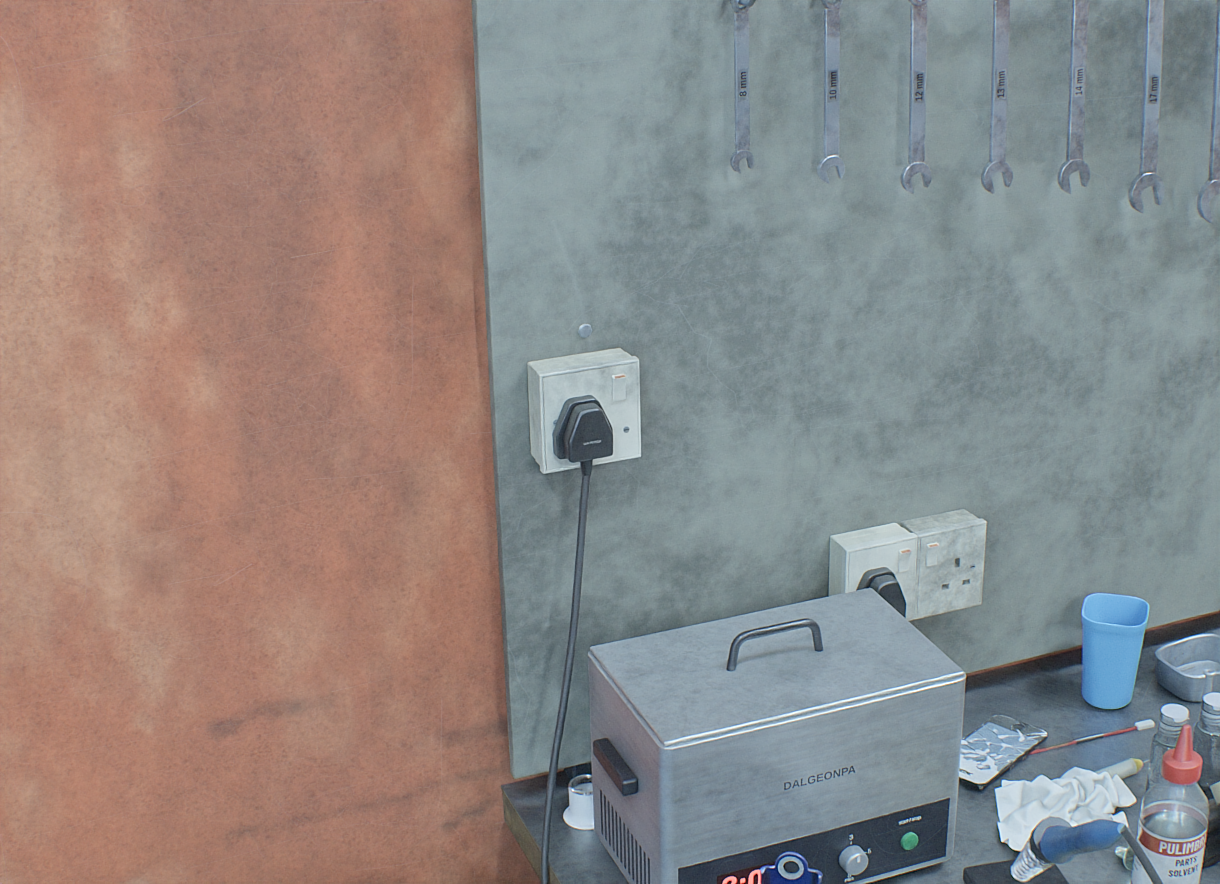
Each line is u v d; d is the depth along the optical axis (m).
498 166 1.481
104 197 1.415
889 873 1.576
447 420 1.591
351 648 1.634
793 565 1.724
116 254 1.434
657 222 1.550
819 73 1.556
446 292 1.549
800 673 1.533
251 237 1.471
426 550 1.627
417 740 1.692
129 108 1.398
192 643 1.575
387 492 1.594
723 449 1.652
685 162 1.540
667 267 1.568
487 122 1.464
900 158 1.614
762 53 1.531
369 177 1.489
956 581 1.754
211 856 1.656
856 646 1.572
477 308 1.565
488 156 1.475
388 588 1.627
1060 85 1.648
